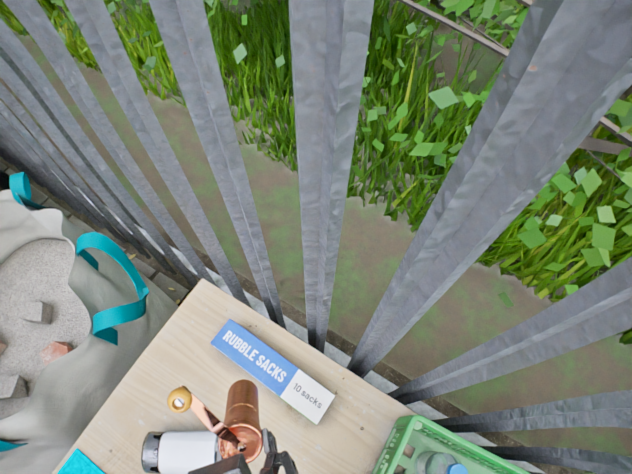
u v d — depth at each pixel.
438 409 1.593
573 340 0.404
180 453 0.778
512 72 0.222
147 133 0.612
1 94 0.935
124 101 0.551
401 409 0.899
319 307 0.863
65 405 1.024
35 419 0.899
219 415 0.894
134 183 0.876
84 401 1.105
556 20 0.180
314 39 0.285
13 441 0.954
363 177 2.099
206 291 1.026
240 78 2.356
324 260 0.606
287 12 2.408
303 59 0.301
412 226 1.962
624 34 0.175
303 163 0.415
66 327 1.339
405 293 0.554
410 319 0.601
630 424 0.479
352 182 1.990
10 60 0.959
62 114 0.761
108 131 0.696
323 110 0.348
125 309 0.965
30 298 1.385
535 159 0.257
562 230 1.715
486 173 0.297
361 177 2.054
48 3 2.742
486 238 0.352
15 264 1.445
